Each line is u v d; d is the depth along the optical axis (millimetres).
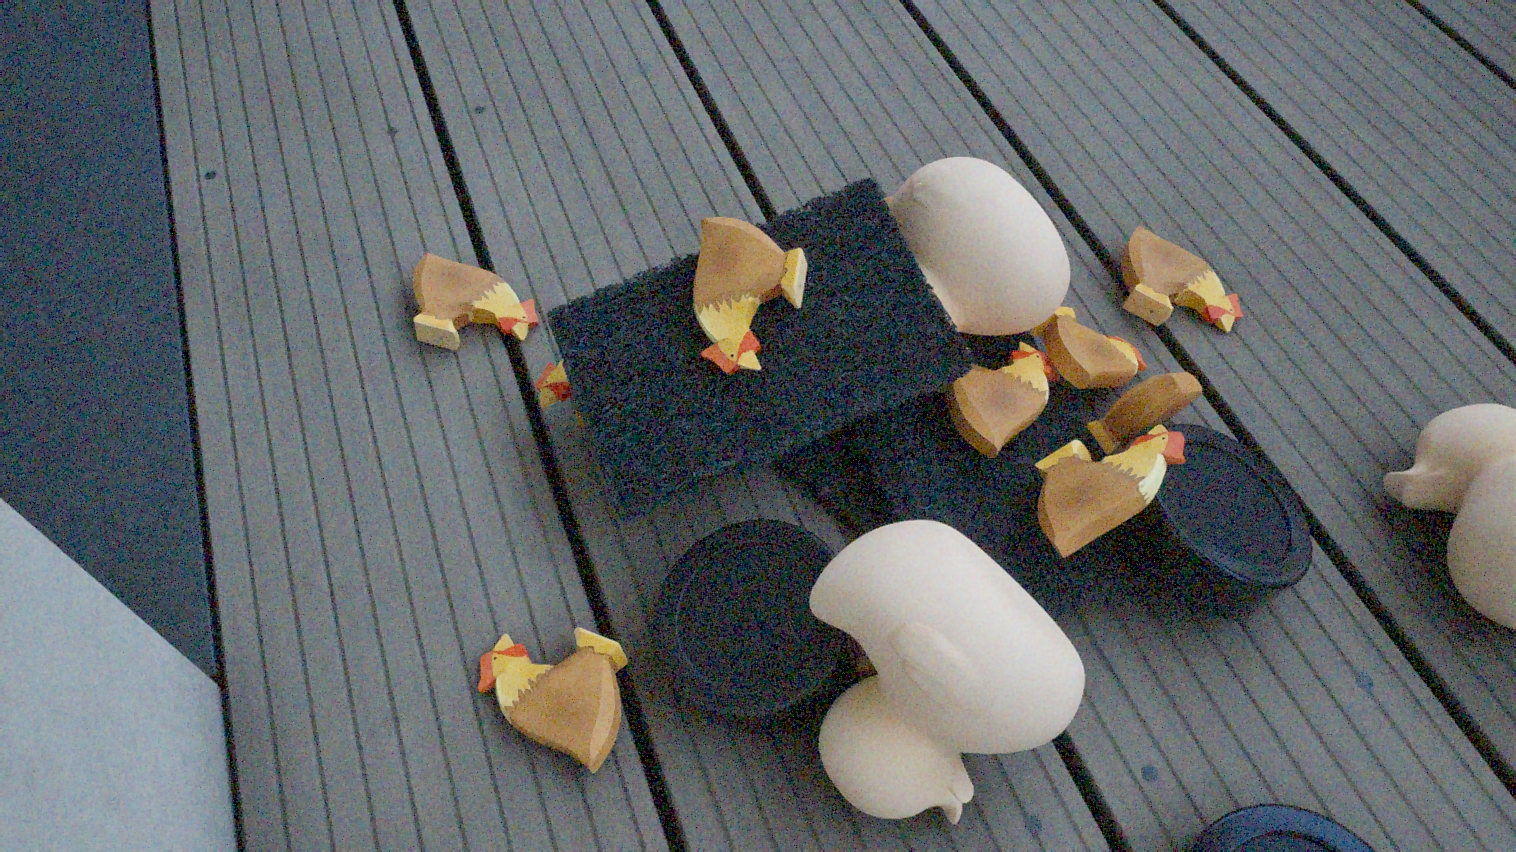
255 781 386
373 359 495
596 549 440
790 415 405
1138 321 509
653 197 555
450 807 381
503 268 527
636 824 378
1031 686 326
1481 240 539
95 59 619
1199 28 637
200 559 437
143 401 481
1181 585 398
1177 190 559
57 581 309
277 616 422
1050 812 381
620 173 566
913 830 377
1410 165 570
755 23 639
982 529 423
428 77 610
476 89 604
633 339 429
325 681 407
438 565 435
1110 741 395
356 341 501
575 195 556
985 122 589
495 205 552
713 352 415
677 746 394
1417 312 512
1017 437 448
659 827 377
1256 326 507
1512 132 585
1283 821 354
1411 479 435
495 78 610
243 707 402
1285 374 491
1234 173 566
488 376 490
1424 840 375
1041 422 453
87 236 539
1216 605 399
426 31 634
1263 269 528
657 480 403
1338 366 494
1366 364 494
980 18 642
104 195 556
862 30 635
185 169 567
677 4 649
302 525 446
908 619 327
